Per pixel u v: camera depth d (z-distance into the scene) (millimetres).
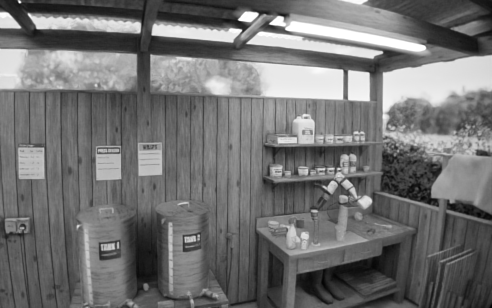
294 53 2936
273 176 2782
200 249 2211
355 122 3176
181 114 2602
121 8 2236
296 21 1586
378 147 3291
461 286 2006
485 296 1901
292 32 2685
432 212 2552
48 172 2301
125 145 2475
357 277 2912
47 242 2317
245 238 2843
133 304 2028
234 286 2834
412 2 2128
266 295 2806
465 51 2078
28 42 2230
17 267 2247
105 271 1986
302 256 2279
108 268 1992
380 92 3267
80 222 2011
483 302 1903
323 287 2693
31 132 2252
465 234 2211
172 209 2303
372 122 3249
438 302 1936
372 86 3307
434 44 1979
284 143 2679
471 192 1912
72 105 2337
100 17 2428
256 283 2903
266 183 2883
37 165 2270
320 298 2628
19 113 2218
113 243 2003
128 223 2099
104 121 2415
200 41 2647
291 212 2983
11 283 2235
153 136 2540
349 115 3147
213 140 2702
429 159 3577
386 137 4352
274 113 2875
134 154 2500
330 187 2569
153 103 2528
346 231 2659
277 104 2879
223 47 2714
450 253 2166
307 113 2984
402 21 1828
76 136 2357
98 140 2408
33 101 2246
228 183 2765
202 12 2417
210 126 2688
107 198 2466
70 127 2340
